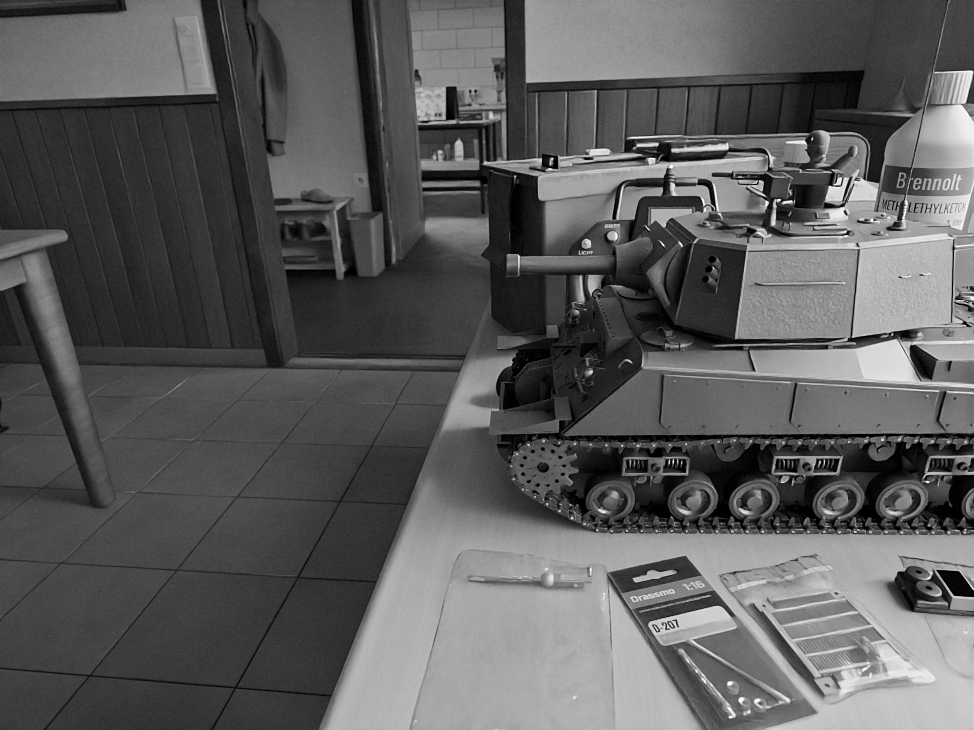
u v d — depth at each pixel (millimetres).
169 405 2349
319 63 3754
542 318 681
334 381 2503
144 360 2728
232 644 1300
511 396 518
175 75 2255
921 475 407
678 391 363
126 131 2348
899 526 402
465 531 419
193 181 2392
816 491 400
